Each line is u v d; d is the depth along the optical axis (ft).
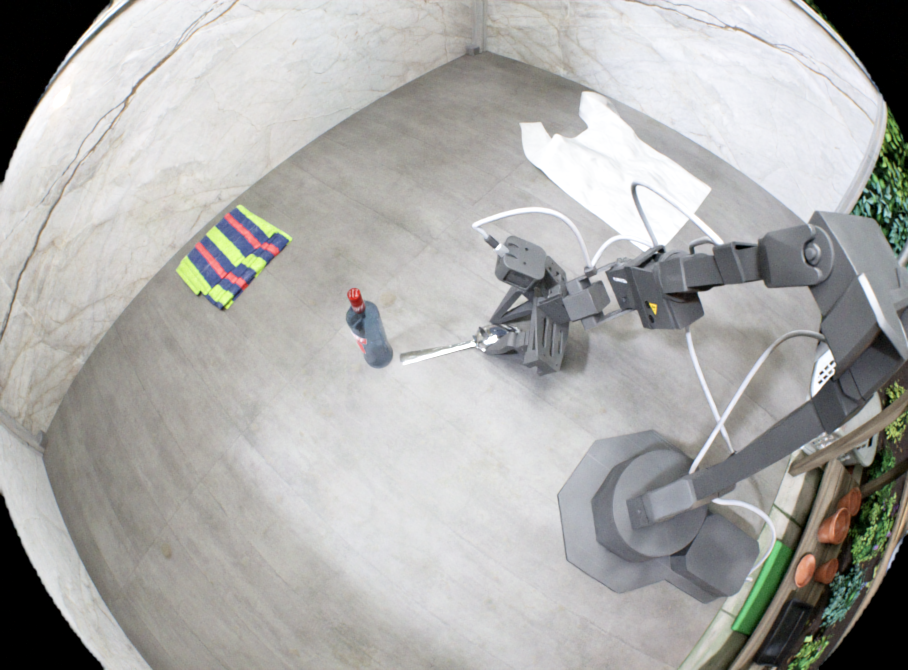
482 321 1.993
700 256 0.973
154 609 1.261
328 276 2.128
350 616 1.382
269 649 1.270
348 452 1.710
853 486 3.041
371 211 2.337
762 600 3.159
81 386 1.819
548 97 2.940
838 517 2.741
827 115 1.582
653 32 2.233
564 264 2.146
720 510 1.535
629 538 1.280
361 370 1.884
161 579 1.357
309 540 1.529
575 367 1.880
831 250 0.401
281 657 1.258
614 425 1.749
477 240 2.221
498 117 2.780
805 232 0.442
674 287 1.019
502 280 1.448
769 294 2.073
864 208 3.803
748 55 1.802
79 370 1.868
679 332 1.957
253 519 1.556
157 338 1.974
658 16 2.081
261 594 1.397
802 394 1.767
